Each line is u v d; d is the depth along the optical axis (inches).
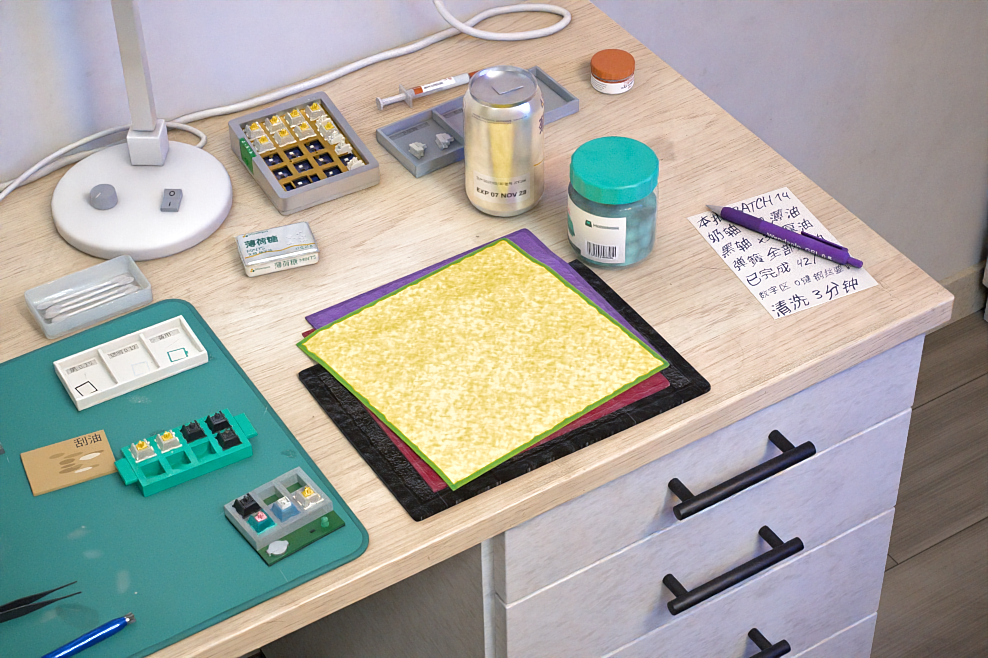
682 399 56.85
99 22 64.66
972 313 103.44
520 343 58.55
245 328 59.85
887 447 64.18
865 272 61.17
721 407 56.85
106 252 62.09
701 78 82.13
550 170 65.51
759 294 60.49
